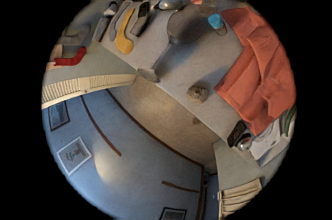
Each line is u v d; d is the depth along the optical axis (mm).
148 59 186
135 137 1342
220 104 165
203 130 1188
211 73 149
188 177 1102
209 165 1515
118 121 1349
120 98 1644
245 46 77
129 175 679
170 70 180
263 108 92
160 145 1547
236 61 110
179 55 158
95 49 272
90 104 1061
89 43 195
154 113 1408
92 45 227
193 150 1448
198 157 1497
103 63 427
